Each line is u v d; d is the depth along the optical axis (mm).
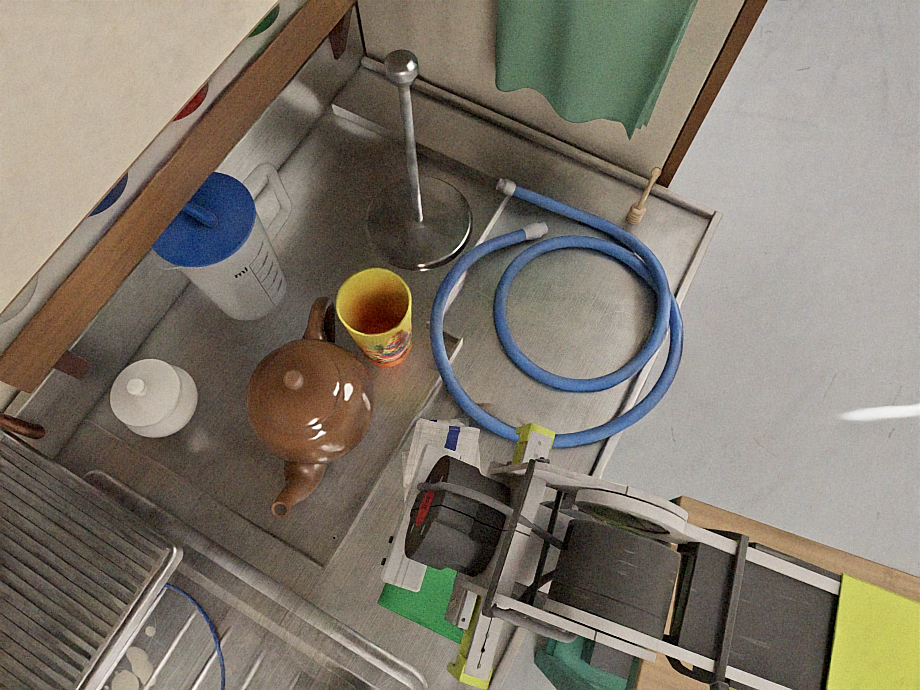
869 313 1762
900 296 1781
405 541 364
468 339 774
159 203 527
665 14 578
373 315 761
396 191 838
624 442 1633
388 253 804
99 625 552
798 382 1690
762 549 295
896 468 1605
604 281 802
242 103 562
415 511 373
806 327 1747
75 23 193
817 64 2092
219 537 691
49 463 607
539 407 743
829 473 1601
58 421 700
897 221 1871
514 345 755
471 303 792
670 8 569
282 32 566
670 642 284
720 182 1922
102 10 199
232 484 712
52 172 211
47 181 210
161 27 223
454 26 819
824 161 1949
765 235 1854
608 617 268
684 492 1587
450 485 325
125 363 761
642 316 784
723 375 1698
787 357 1716
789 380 1692
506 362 763
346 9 638
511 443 728
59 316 485
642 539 280
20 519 585
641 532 328
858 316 1759
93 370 714
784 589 293
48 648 546
